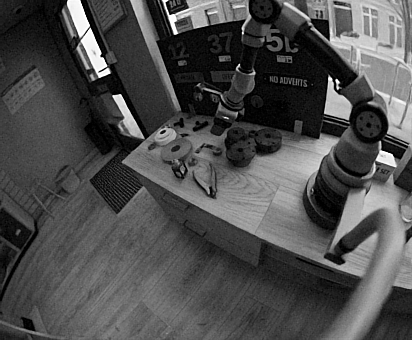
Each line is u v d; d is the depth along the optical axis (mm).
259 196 467
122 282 930
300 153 533
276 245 363
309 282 624
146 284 905
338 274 436
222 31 470
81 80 1487
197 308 751
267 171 520
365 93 165
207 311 729
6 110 979
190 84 750
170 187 576
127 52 763
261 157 567
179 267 959
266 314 641
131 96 1087
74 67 1360
